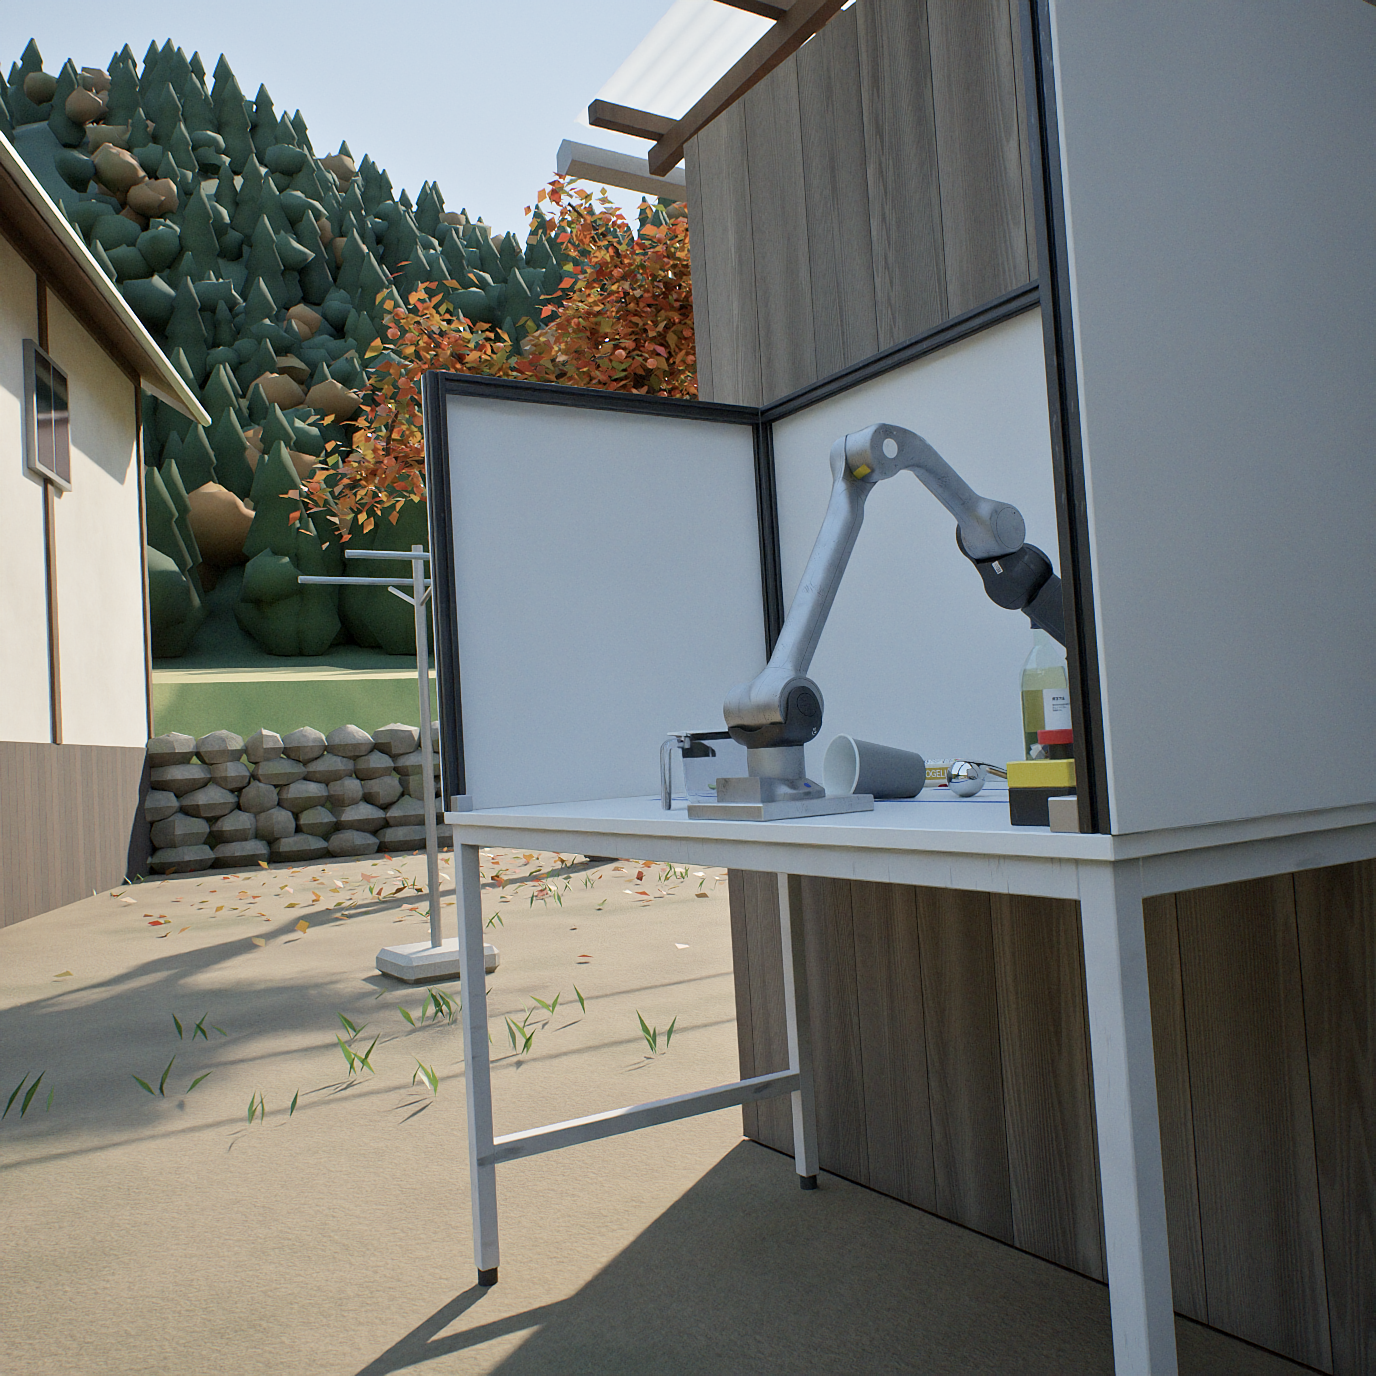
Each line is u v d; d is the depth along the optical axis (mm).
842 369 2215
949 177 2094
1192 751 951
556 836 1725
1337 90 1125
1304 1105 1600
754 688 1397
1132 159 964
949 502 1589
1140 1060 919
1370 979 1524
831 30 2344
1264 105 1063
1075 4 941
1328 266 1097
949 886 1063
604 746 2238
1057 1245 1953
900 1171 2261
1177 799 937
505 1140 2048
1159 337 966
